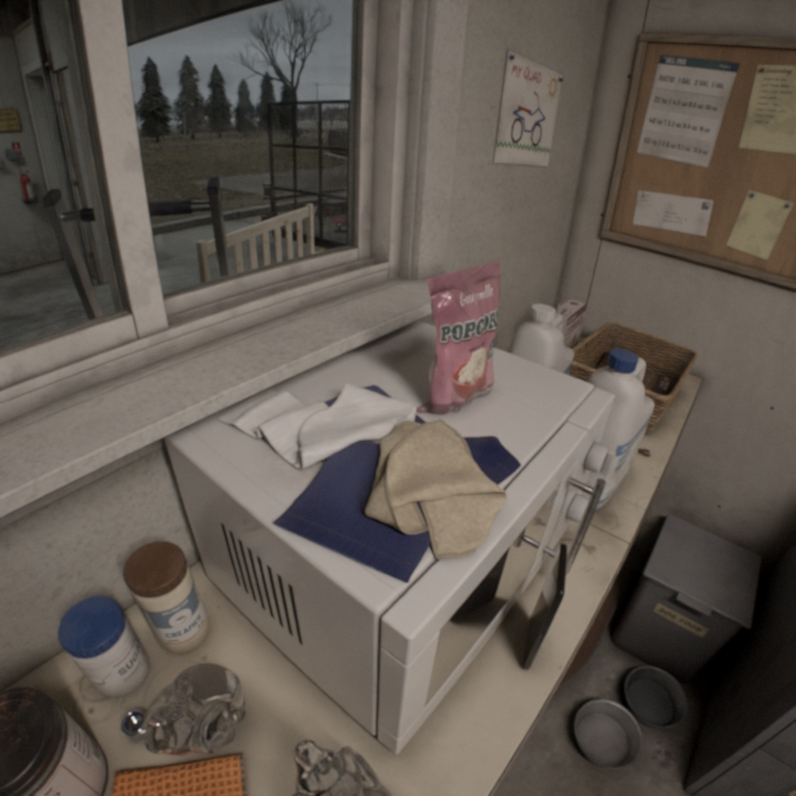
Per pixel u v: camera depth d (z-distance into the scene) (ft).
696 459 4.534
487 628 1.774
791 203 3.180
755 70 2.978
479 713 1.657
